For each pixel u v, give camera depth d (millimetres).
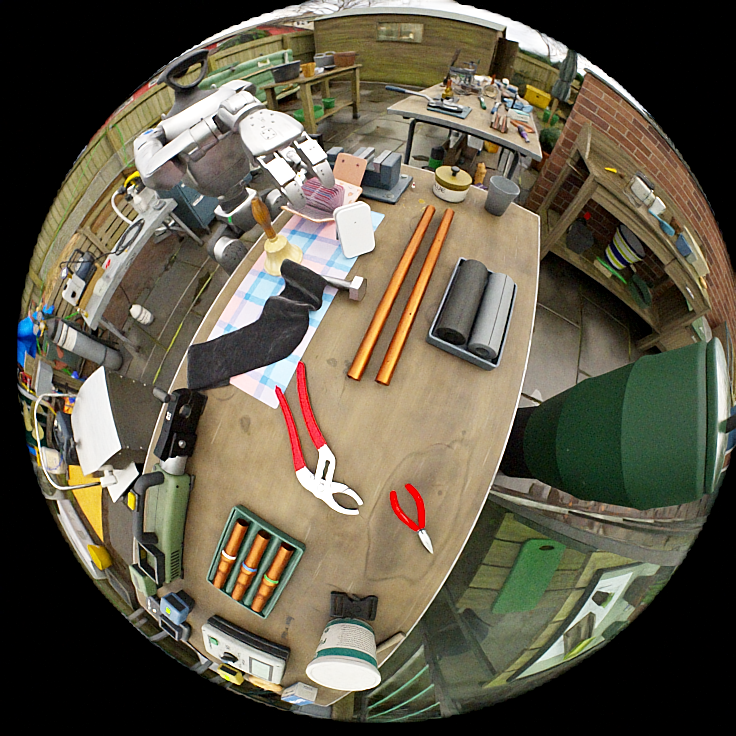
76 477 825
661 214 653
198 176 375
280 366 389
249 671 134
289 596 273
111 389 685
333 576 292
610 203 662
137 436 726
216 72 1061
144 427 807
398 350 372
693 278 510
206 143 222
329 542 311
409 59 2250
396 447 358
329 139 1923
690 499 131
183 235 1519
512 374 393
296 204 292
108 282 817
